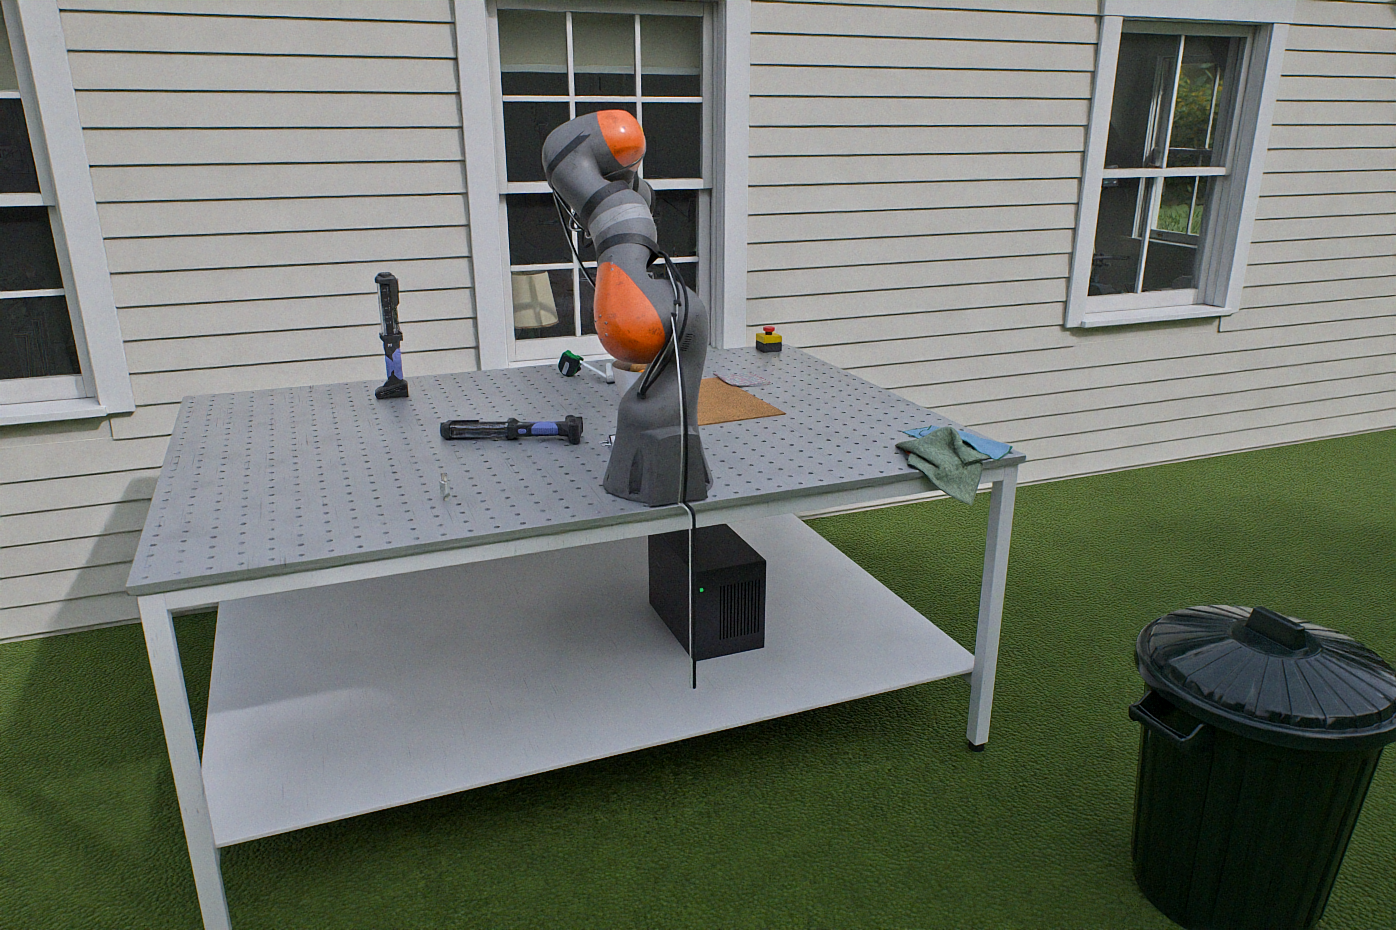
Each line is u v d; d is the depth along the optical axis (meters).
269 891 2.211
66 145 2.851
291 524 2.006
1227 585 3.651
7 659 3.131
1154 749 2.092
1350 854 2.335
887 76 3.731
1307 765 1.876
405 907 2.169
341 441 2.502
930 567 3.784
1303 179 4.646
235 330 3.178
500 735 2.358
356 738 2.345
